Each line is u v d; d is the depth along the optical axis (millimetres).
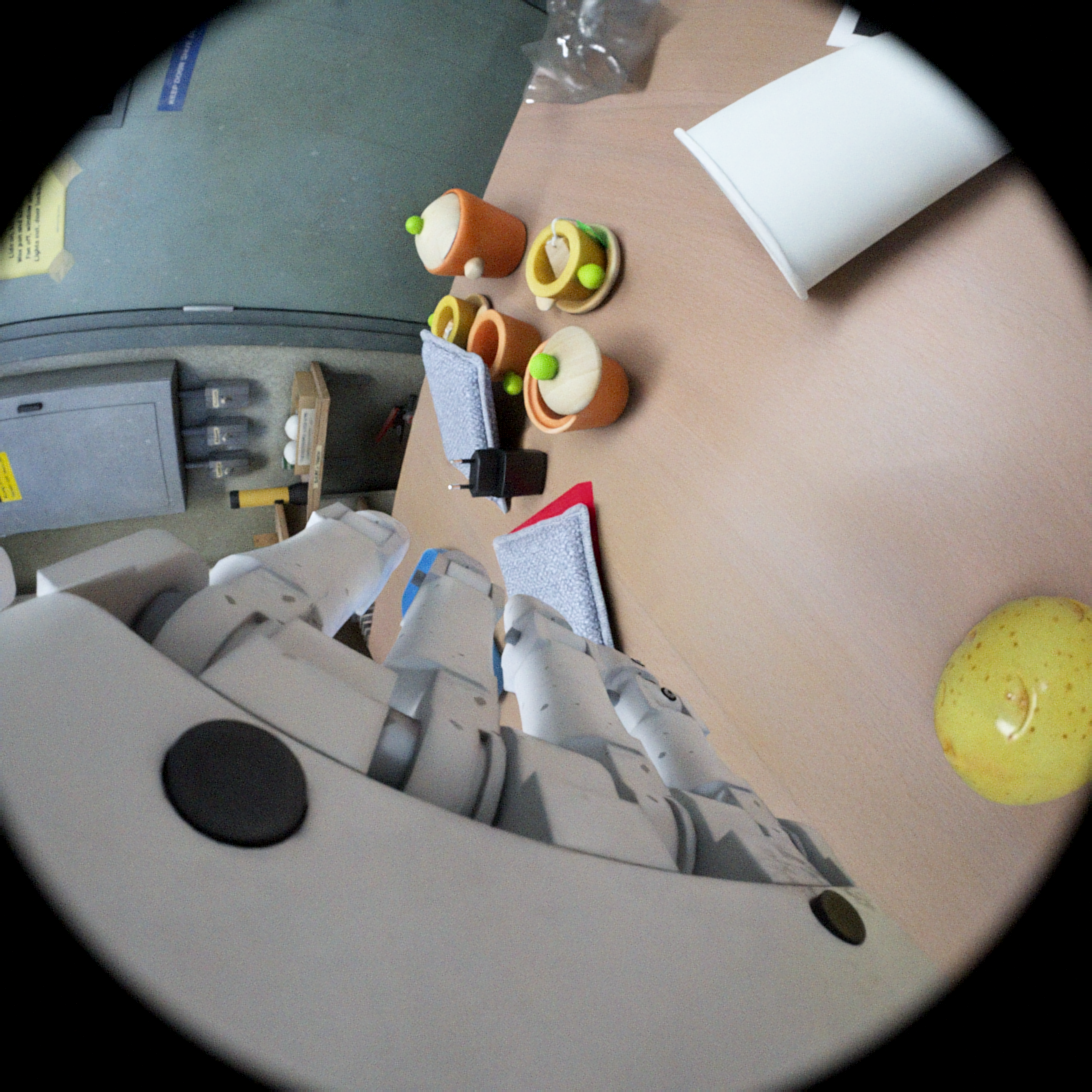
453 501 449
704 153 104
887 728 151
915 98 58
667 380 232
